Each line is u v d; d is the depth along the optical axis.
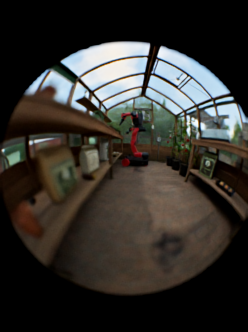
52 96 0.066
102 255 0.222
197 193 0.762
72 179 0.449
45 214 0.192
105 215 0.558
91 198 0.746
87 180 0.641
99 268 0.120
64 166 0.370
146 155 1.854
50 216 0.201
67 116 0.193
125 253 0.255
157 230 0.414
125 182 1.133
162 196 0.811
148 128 23.385
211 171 0.603
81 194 0.443
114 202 0.729
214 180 0.587
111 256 0.226
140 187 1.010
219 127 0.446
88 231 0.378
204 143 0.609
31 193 0.265
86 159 0.692
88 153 0.710
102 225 0.457
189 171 1.022
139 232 0.415
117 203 0.717
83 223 0.435
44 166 0.216
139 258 0.216
